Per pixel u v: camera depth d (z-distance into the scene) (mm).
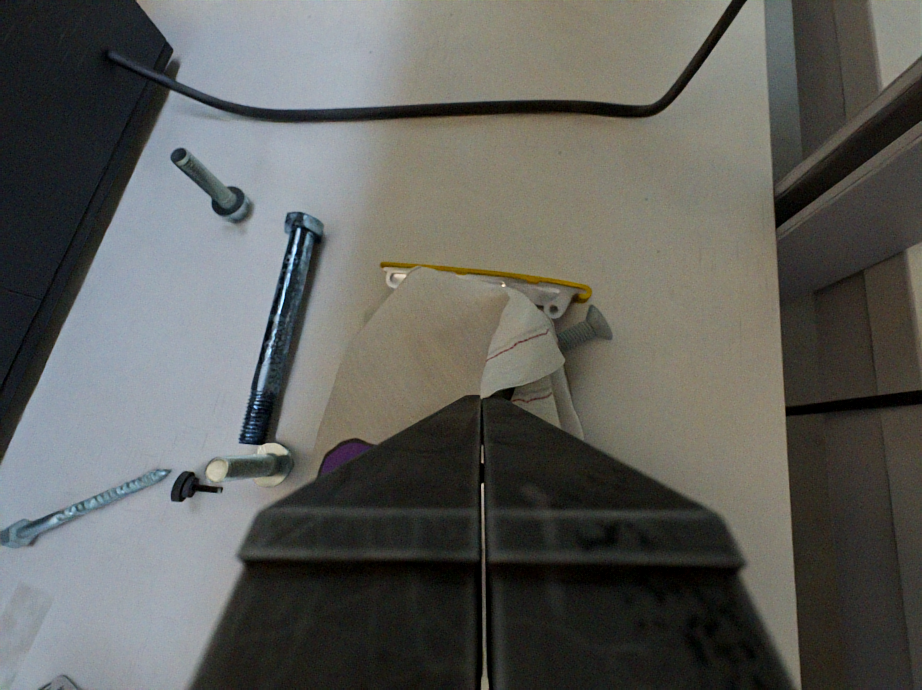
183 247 250
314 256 242
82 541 205
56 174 226
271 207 254
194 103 283
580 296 214
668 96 235
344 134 267
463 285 189
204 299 239
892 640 203
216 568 197
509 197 244
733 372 206
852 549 231
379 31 291
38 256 223
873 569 217
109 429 220
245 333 231
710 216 232
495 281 220
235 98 282
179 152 207
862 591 222
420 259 237
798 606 623
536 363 146
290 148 266
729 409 201
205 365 227
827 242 221
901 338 213
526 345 149
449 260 235
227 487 207
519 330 153
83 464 216
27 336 223
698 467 195
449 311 187
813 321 745
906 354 209
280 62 289
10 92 201
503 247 235
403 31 289
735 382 205
